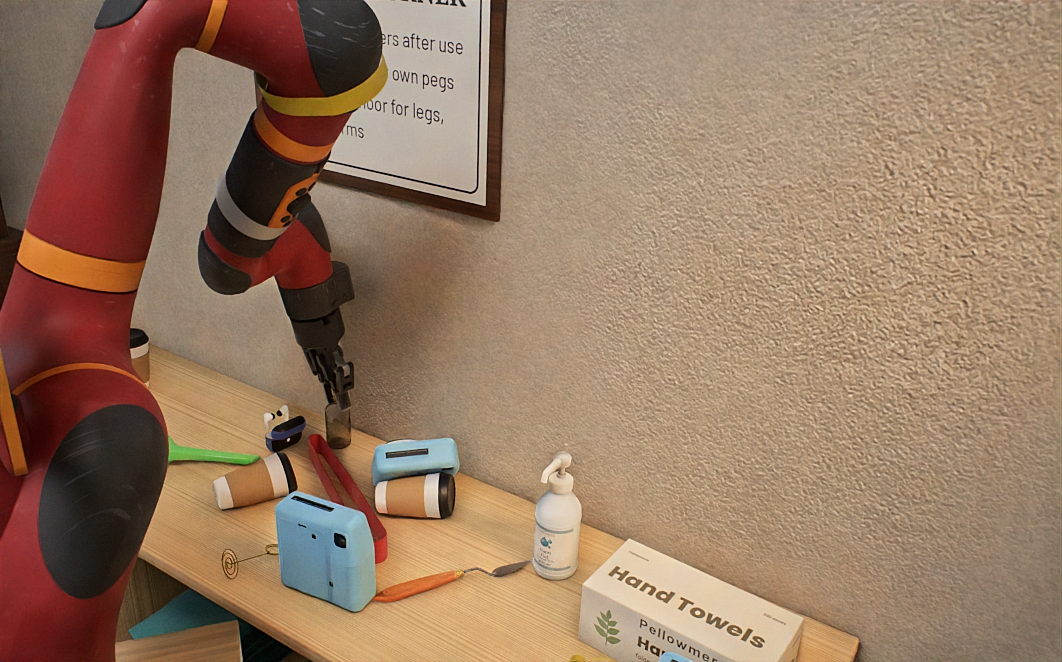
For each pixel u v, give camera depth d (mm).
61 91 1611
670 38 956
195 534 1183
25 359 747
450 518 1245
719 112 953
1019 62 788
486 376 1266
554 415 1220
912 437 953
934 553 983
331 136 925
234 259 1067
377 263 1312
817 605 1088
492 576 1135
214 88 1382
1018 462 901
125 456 678
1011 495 916
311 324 1273
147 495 691
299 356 1484
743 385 1045
